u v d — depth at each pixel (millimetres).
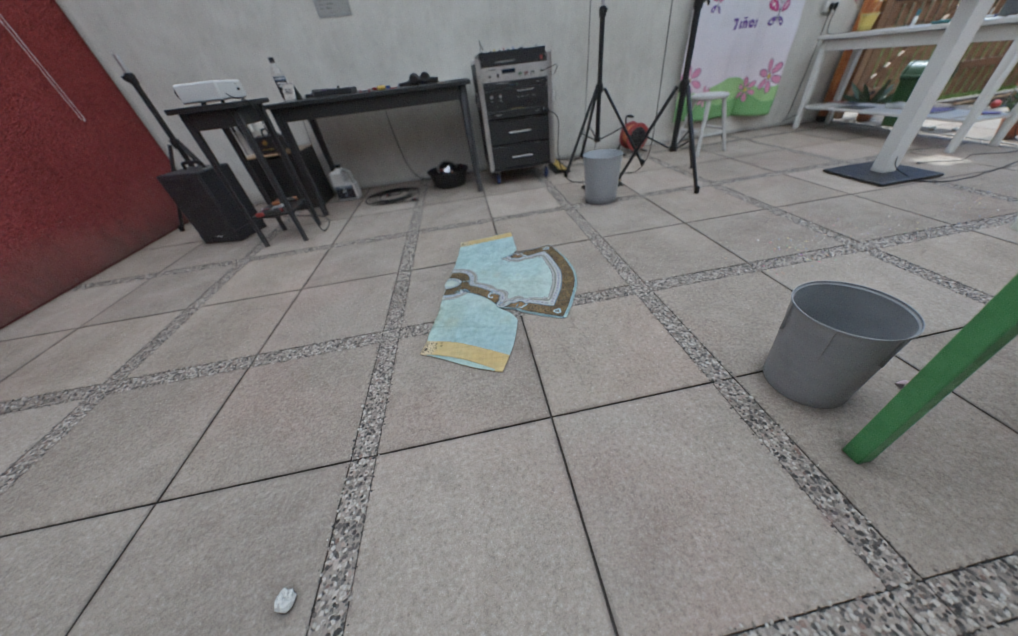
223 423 1028
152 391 1177
